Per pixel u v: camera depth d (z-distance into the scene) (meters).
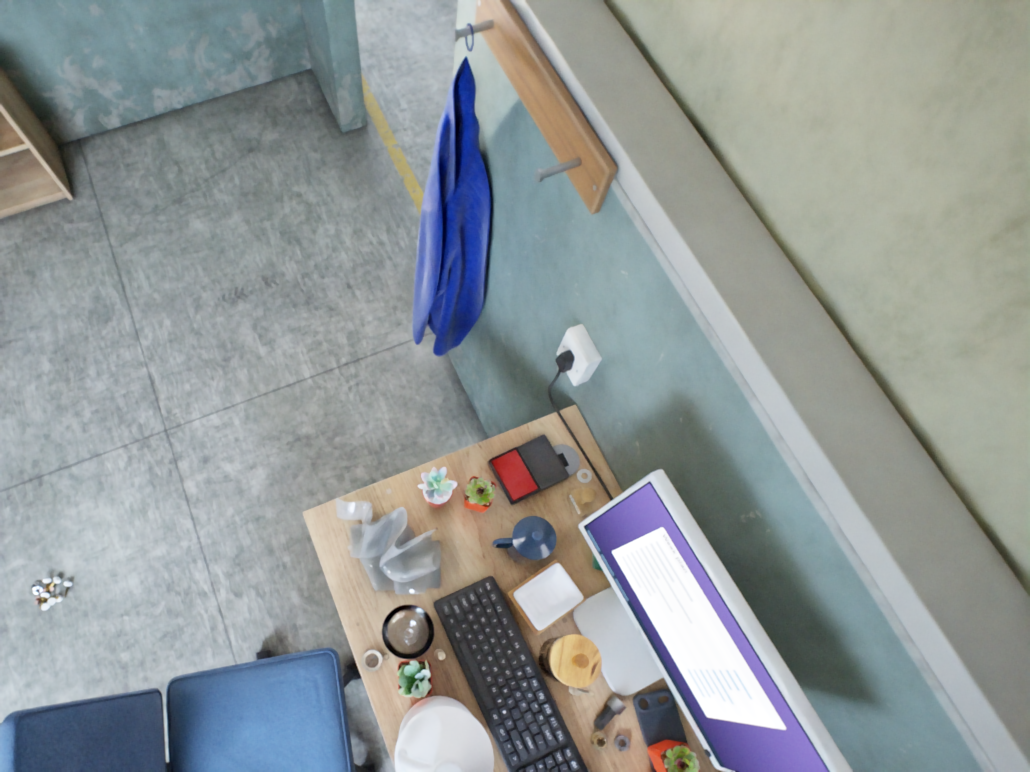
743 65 0.665
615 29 0.792
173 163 2.251
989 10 0.449
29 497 1.850
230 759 1.194
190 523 1.823
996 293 0.514
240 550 1.796
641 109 0.749
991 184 0.488
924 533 0.582
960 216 0.518
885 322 0.619
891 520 0.586
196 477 1.868
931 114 0.510
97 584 1.767
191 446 1.900
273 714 1.214
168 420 1.928
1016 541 0.576
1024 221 0.476
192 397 1.953
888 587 0.591
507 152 1.026
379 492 1.088
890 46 0.520
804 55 0.595
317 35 2.069
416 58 2.413
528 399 1.398
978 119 0.480
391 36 2.451
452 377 1.972
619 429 1.015
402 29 2.463
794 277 0.672
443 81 2.374
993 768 0.555
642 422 0.932
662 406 0.860
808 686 0.778
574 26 0.794
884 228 0.584
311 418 1.928
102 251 2.130
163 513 1.833
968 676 0.543
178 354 2.002
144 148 2.274
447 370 1.980
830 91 0.584
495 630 0.989
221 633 1.722
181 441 1.905
